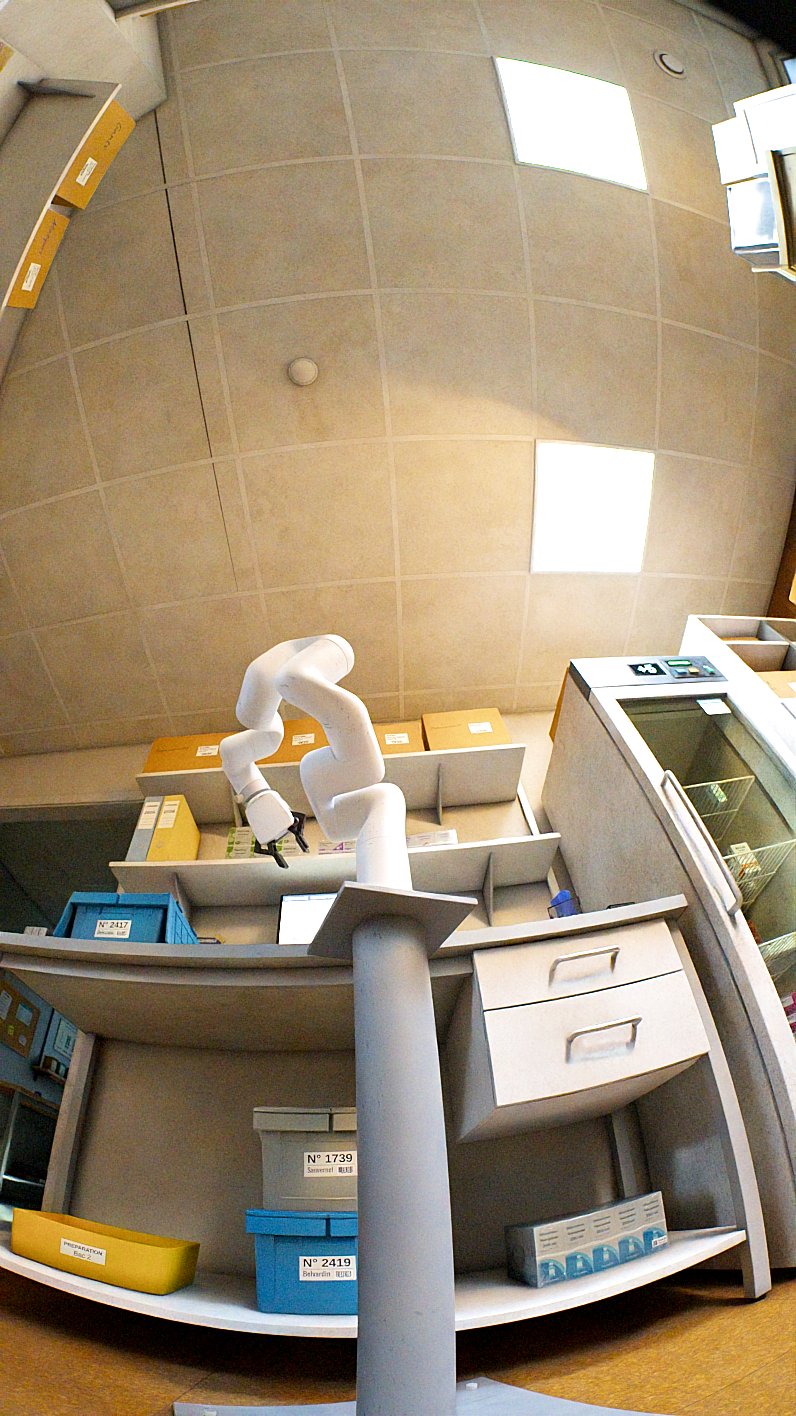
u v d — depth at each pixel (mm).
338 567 2088
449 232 1163
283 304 1392
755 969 698
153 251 1219
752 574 1908
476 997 909
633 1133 1000
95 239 1152
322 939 806
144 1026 1325
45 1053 3558
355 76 693
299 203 1115
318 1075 1336
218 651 2360
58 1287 479
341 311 1408
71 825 3199
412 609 2203
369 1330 314
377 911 749
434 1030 635
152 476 1827
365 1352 292
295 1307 529
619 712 1356
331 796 958
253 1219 659
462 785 2029
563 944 920
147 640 2321
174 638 2315
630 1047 721
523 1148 1060
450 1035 1227
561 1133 1066
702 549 1875
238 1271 873
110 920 1216
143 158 931
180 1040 1388
